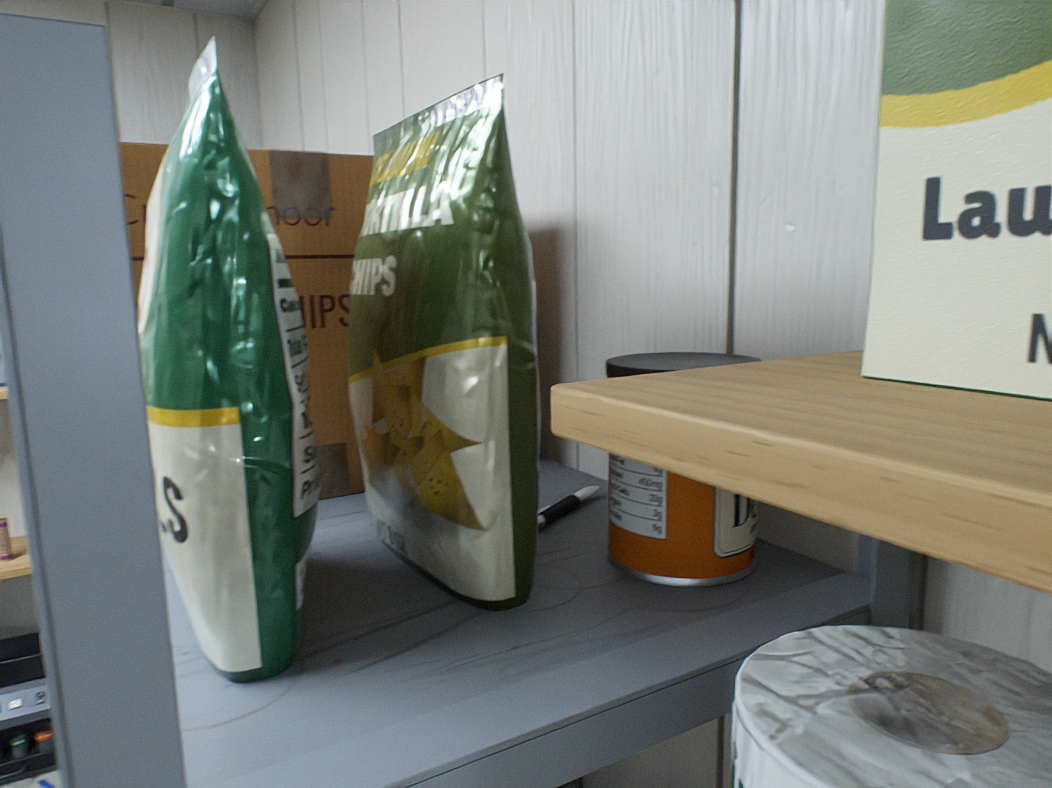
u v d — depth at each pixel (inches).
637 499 18.87
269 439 14.30
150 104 67.87
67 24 8.25
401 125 20.14
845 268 19.46
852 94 18.79
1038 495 5.04
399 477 18.48
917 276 9.28
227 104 13.00
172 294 13.49
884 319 9.70
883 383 9.61
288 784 11.75
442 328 16.57
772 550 20.92
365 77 47.56
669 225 24.97
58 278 8.51
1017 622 16.66
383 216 19.05
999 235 8.42
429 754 12.41
